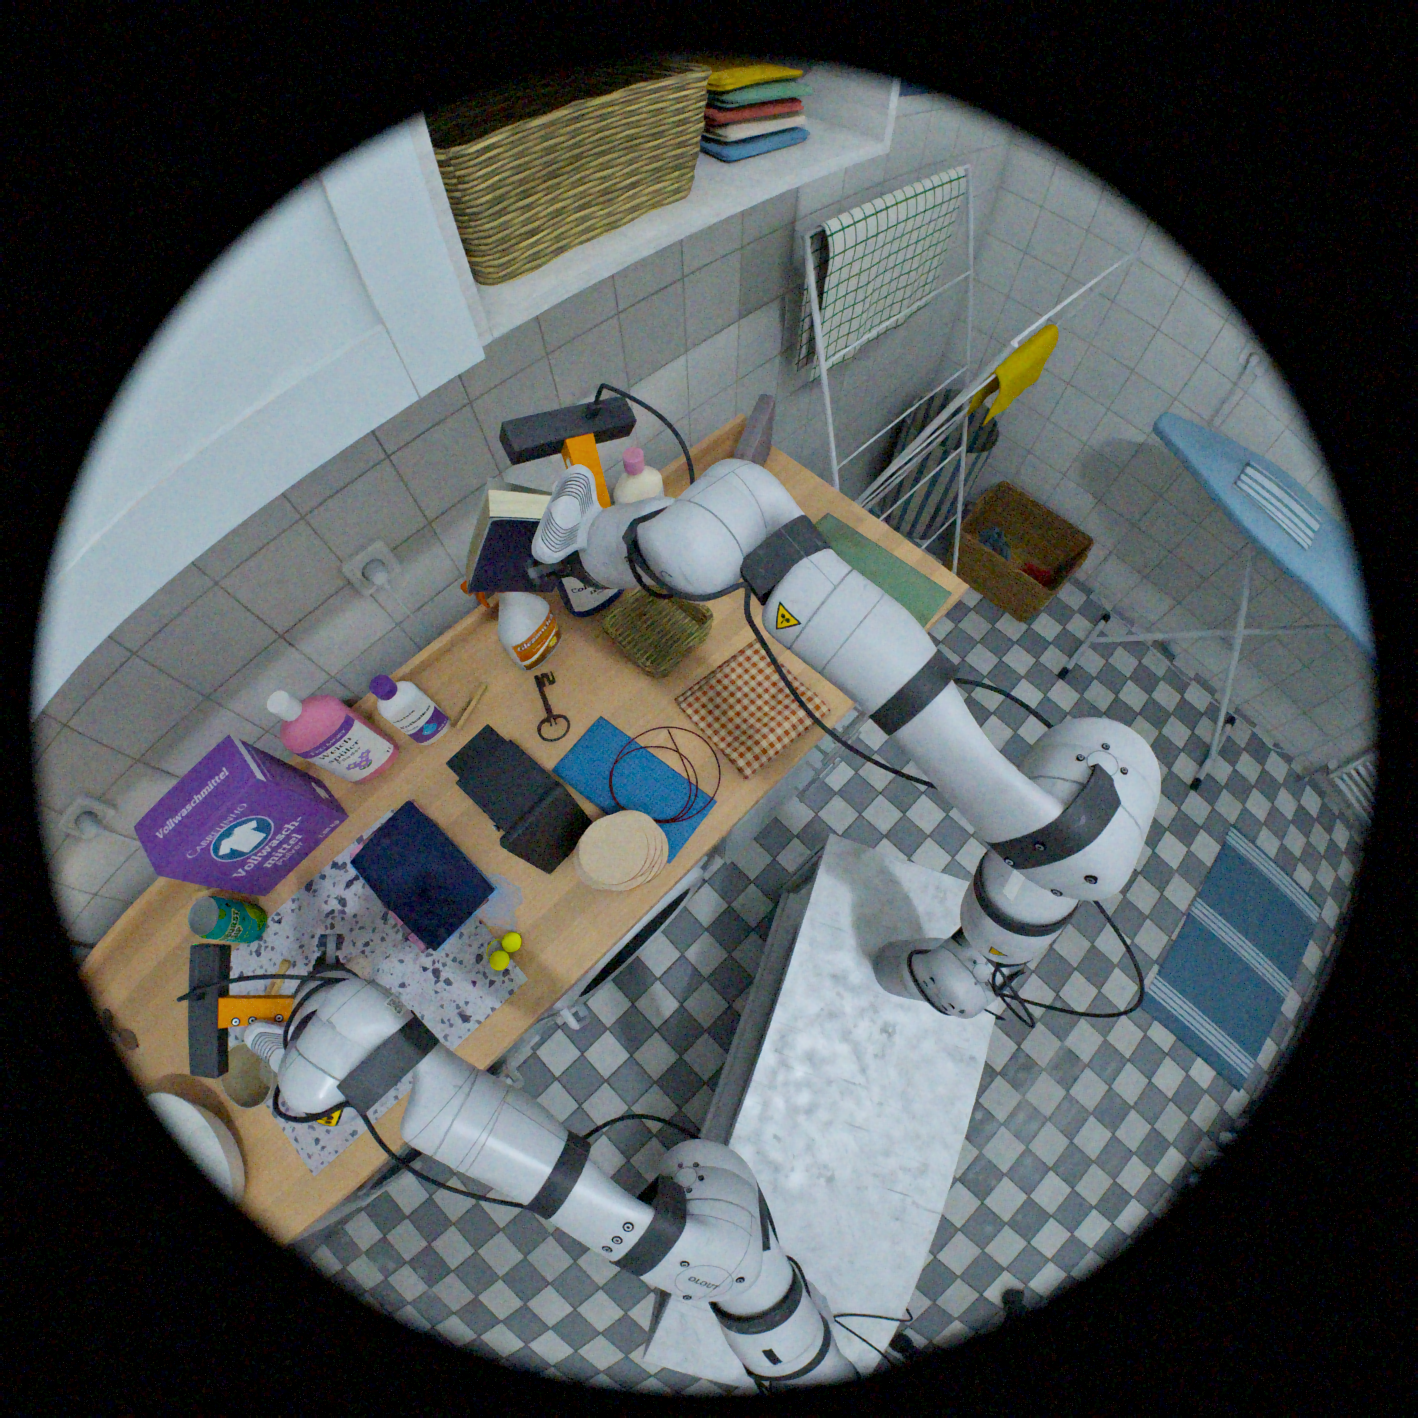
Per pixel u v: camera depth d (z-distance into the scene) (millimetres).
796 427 1607
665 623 1094
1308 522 1210
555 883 925
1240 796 1857
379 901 914
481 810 971
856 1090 902
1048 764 368
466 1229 1437
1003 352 851
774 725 996
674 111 463
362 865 924
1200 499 1627
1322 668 1609
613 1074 1598
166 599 691
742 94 530
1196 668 2029
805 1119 888
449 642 1070
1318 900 1704
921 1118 883
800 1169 860
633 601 1069
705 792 977
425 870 920
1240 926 1690
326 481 764
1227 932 1686
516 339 827
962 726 352
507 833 724
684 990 1681
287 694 764
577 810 838
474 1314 1339
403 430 799
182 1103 743
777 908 1645
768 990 1542
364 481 809
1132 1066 1559
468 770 875
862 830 1848
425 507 922
